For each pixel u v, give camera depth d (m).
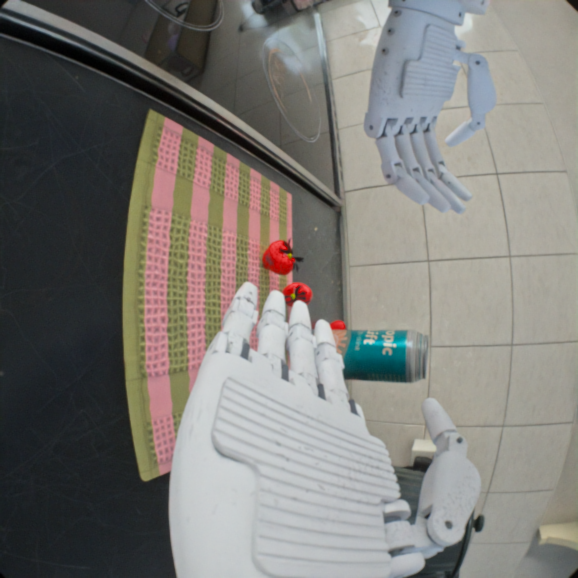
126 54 0.141
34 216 0.118
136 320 0.179
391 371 0.309
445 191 0.197
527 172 0.375
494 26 0.355
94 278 0.155
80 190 0.144
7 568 0.057
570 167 0.329
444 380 0.457
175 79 0.185
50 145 0.121
